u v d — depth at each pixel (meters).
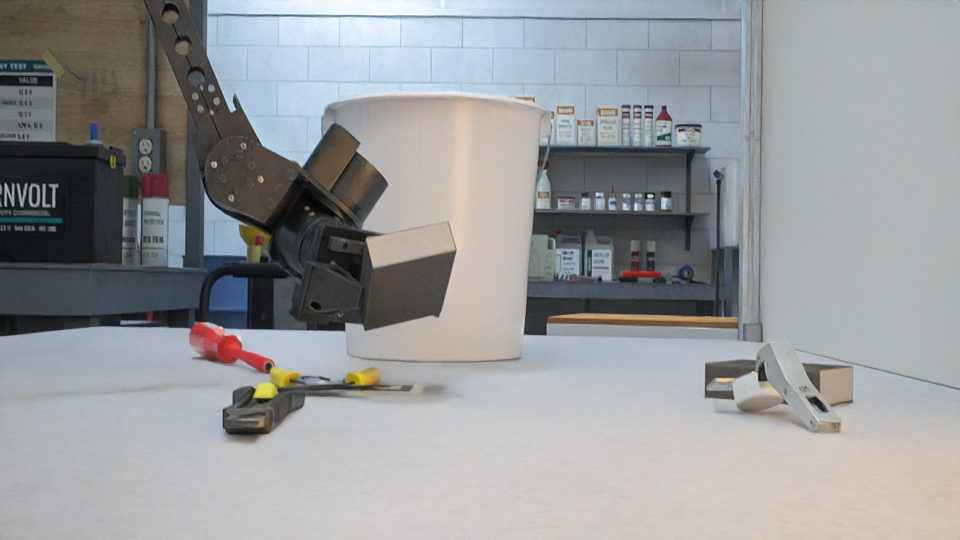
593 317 4.274
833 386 0.860
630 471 0.536
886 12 1.242
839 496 0.482
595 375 1.103
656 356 1.419
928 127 1.108
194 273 2.718
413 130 1.228
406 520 0.417
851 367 0.890
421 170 1.230
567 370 1.160
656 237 7.125
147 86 2.776
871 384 1.057
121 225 2.320
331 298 0.917
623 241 7.132
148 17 2.778
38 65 2.810
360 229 0.979
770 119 1.822
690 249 7.116
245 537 0.385
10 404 0.765
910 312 1.152
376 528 0.403
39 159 2.166
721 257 7.108
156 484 0.480
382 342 1.256
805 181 1.590
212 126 1.008
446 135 1.227
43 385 0.901
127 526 0.398
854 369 1.252
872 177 1.284
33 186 2.163
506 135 1.257
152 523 0.404
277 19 7.230
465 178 1.235
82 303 2.065
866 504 0.465
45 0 2.812
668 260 7.120
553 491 0.481
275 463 0.541
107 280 2.146
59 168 2.166
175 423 0.682
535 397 0.878
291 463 0.541
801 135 1.616
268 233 1.068
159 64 2.799
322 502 0.448
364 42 7.207
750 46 1.893
